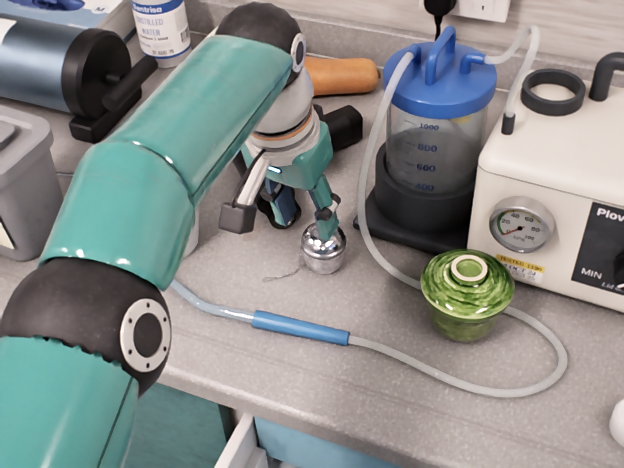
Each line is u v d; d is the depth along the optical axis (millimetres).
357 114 1018
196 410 883
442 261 785
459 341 795
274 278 882
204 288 877
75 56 1002
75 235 440
